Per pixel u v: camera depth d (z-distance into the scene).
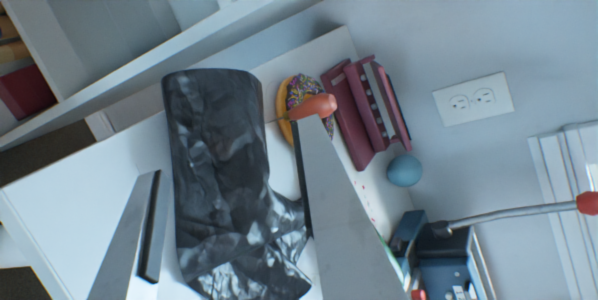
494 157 0.702
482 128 0.691
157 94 1.034
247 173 0.338
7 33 0.933
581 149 0.609
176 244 0.336
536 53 0.608
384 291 0.067
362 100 0.634
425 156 0.762
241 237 0.340
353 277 0.070
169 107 0.335
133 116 1.116
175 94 0.332
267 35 0.812
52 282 0.268
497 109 0.662
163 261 0.328
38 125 0.725
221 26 0.452
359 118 0.650
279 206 0.351
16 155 1.043
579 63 0.588
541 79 0.619
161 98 1.033
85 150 0.295
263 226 0.346
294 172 0.502
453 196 0.769
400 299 0.065
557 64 0.601
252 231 0.343
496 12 0.610
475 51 0.646
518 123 0.661
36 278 1.025
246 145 0.343
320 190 0.086
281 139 0.494
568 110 0.619
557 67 0.603
